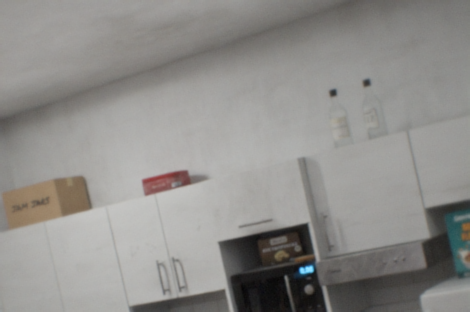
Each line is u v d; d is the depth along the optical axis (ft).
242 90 15.627
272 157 15.510
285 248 14.891
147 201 15.506
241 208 14.444
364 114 13.880
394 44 14.260
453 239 12.999
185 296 16.660
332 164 13.811
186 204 15.141
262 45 15.344
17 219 17.106
